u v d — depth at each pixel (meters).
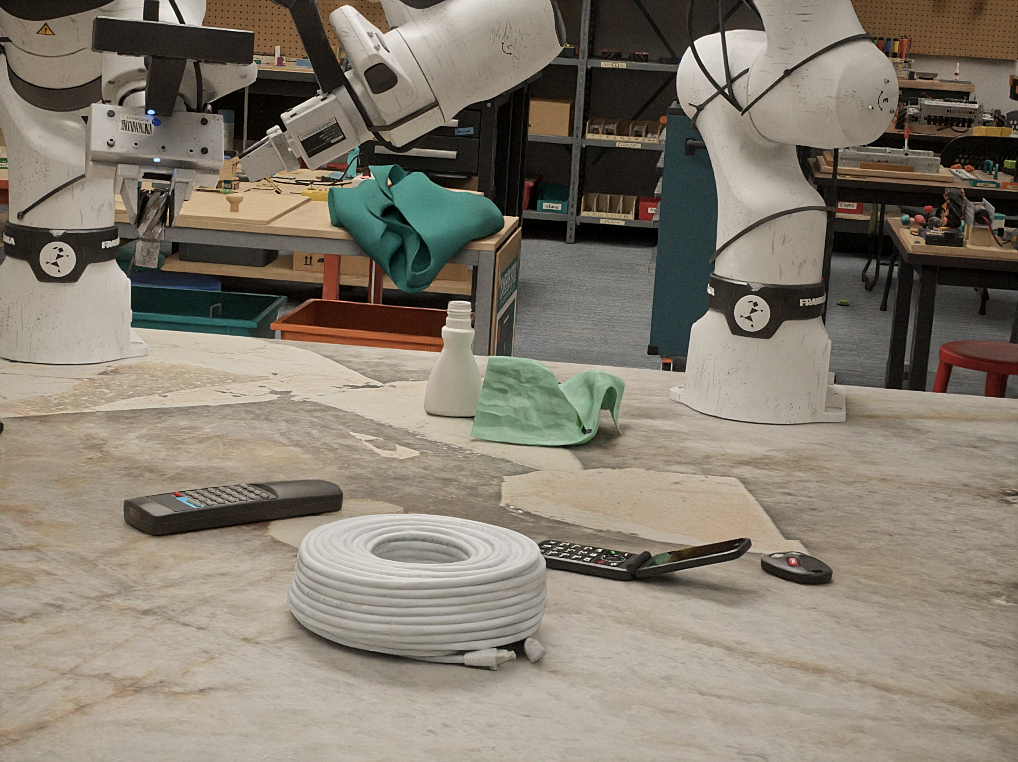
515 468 1.784
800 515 1.688
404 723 1.175
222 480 1.682
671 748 1.163
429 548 1.375
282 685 1.223
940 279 4.655
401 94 1.617
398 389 2.078
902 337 5.243
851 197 6.303
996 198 6.254
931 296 4.657
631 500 1.701
